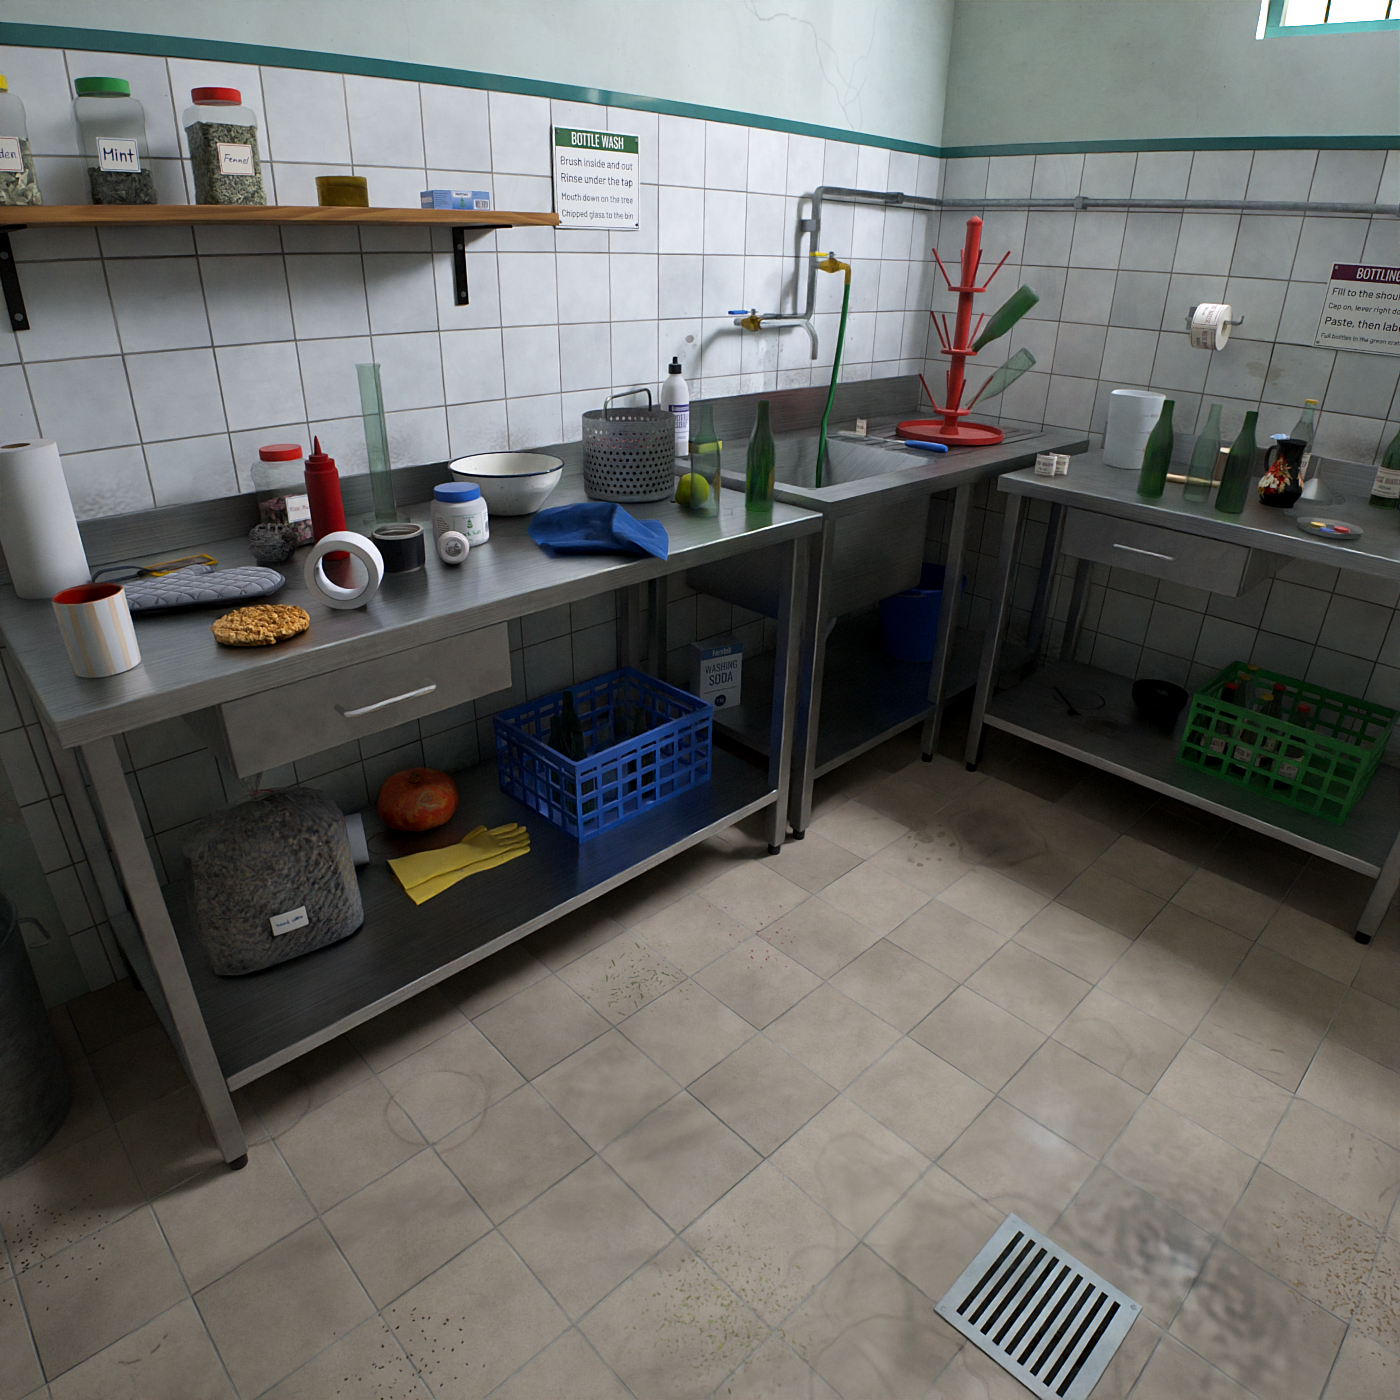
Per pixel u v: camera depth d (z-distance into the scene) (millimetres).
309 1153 1473
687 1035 1729
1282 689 2184
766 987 1847
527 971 1876
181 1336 1196
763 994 1830
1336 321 2116
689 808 2077
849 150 2448
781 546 2093
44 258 1336
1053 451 2516
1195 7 2119
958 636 3039
